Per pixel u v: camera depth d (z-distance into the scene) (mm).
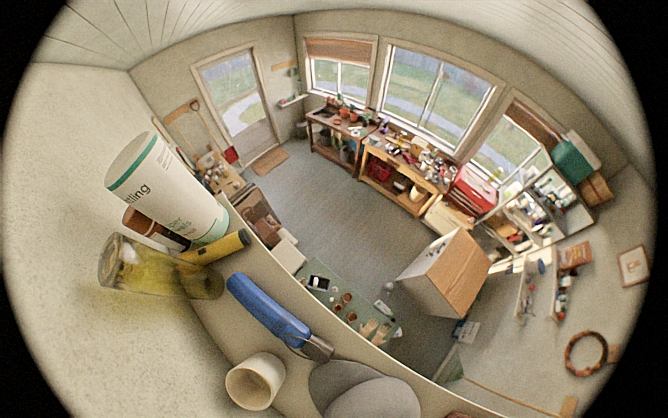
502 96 816
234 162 2655
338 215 2407
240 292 251
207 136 1954
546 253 800
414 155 1810
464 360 992
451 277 1171
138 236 239
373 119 2103
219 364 187
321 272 1562
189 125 1627
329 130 2865
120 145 304
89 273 74
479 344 989
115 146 269
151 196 165
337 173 2822
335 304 1392
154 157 155
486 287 1539
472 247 1294
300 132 3165
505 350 644
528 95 599
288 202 2540
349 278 1946
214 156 1819
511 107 816
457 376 849
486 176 1519
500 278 1371
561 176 506
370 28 1192
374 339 1176
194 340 191
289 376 207
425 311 1535
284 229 2260
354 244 2177
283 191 2652
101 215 144
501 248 1678
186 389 92
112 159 238
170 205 202
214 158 1836
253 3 548
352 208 2462
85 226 96
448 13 475
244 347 233
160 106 1154
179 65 1029
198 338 204
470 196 1462
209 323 251
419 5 522
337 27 1379
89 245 93
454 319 1525
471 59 809
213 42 1127
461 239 1349
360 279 1934
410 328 1558
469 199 1467
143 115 723
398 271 1957
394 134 2045
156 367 85
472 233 1828
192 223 259
